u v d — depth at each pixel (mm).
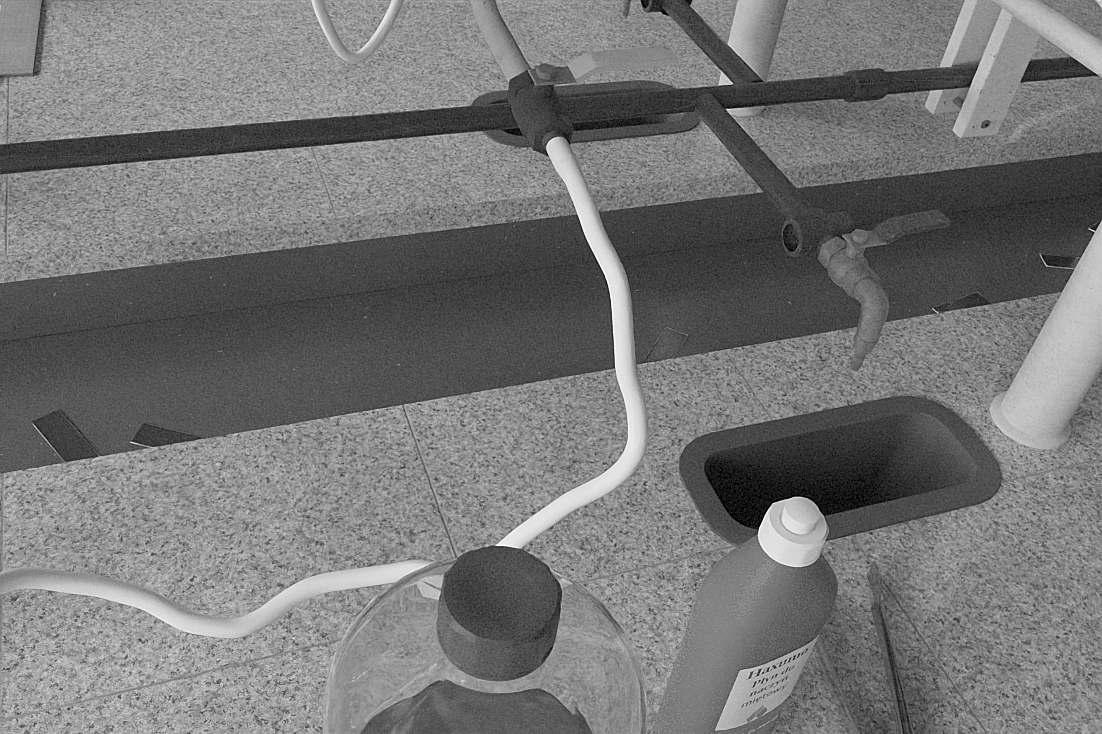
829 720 699
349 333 1079
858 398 937
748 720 630
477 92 1271
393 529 777
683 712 628
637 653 721
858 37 1503
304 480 802
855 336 760
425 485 811
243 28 1329
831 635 748
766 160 849
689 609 752
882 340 1001
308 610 719
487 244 1141
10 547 731
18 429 939
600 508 812
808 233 779
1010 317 1049
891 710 709
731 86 938
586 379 918
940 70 1008
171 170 1084
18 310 1000
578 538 788
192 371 1015
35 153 757
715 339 1133
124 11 1329
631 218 1187
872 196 1298
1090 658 757
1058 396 881
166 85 1207
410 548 766
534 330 1112
